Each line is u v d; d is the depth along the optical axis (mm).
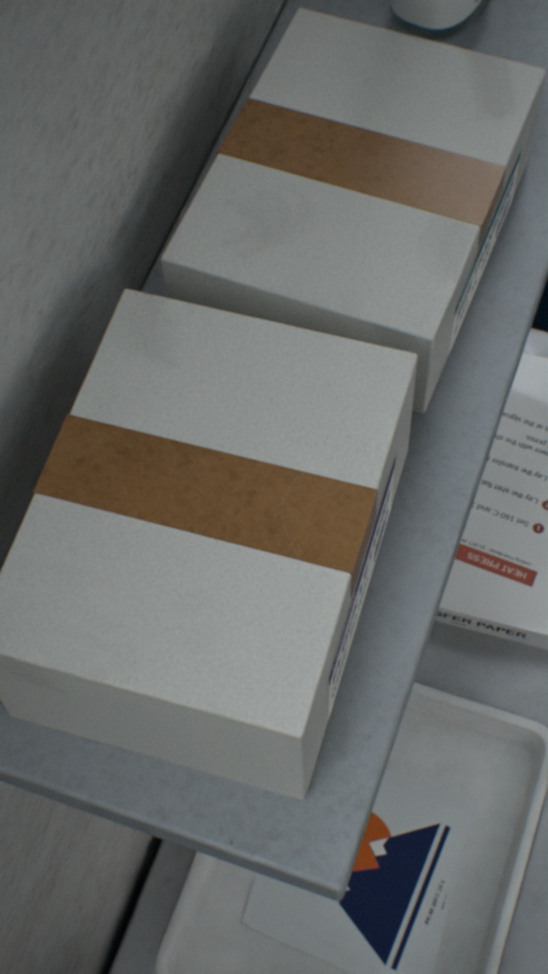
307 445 627
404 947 1196
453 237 709
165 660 578
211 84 808
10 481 687
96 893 1117
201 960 1200
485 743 1287
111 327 664
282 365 650
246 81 873
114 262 739
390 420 632
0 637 586
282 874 628
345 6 896
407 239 710
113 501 616
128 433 634
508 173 752
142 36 685
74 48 612
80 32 614
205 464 624
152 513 613
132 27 669
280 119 754
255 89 766
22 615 591
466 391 746
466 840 1240
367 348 653
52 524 612
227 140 748
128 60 676
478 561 1344
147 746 637
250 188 731
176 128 772
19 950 947
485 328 766
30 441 697
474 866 1231
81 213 675
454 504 712
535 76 763
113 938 1229
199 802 639
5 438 665
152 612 589
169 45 724
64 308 689
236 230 717
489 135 743
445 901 1214
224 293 714
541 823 1250
